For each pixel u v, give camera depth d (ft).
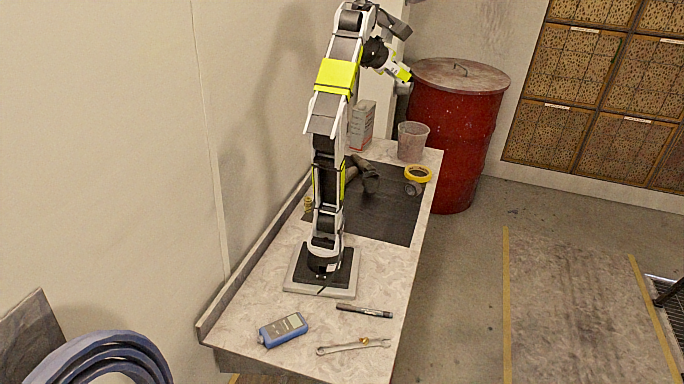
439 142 8.648
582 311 7.522
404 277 3.773
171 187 2.490
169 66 2.244
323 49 4.547
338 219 3.421
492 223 9.459
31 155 1.606
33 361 1.786
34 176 1.636
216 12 2.543
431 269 8.138
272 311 3.370
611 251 8.939
